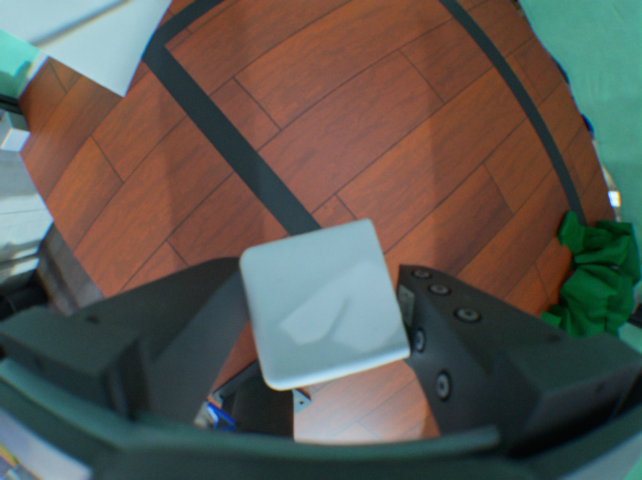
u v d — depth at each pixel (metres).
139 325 0.052
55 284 1.086
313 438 0.321
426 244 0.293
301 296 0.088
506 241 0.305
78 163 0.238
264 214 0.271
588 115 0.286
